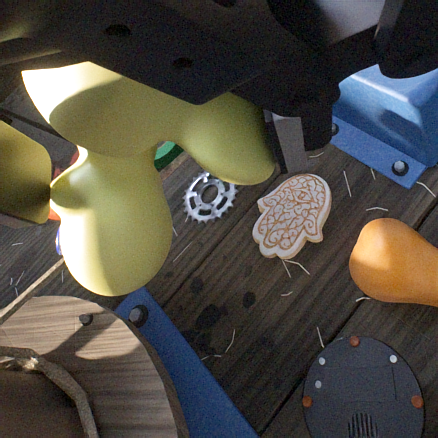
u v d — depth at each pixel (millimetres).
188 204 536
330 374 351
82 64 102
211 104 104
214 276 477
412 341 376
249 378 408
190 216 527
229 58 53
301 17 76
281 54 63
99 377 334
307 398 346
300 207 472
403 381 330
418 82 383
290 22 77
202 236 510
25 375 330
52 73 106
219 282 471
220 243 497
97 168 128
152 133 104
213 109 104
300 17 76
